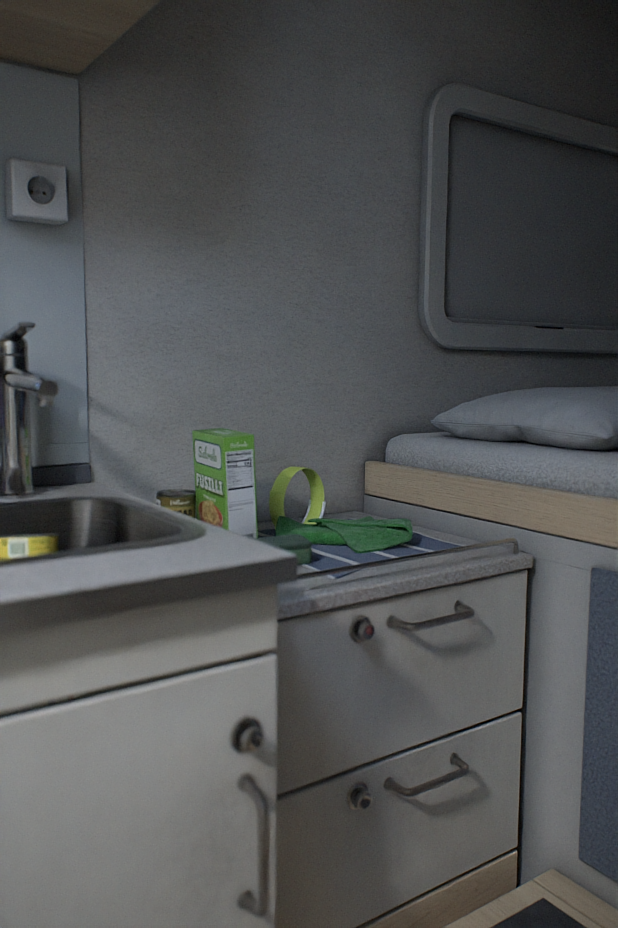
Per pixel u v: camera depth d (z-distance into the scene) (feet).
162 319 4.347
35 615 2.120
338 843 3.506
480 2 5.440
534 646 4.159
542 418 4.415
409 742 3.697
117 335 4.211
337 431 5.112
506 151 5.763
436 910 3.917
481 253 5.725
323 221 4.887
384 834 3.663
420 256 5.349
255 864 2.718
